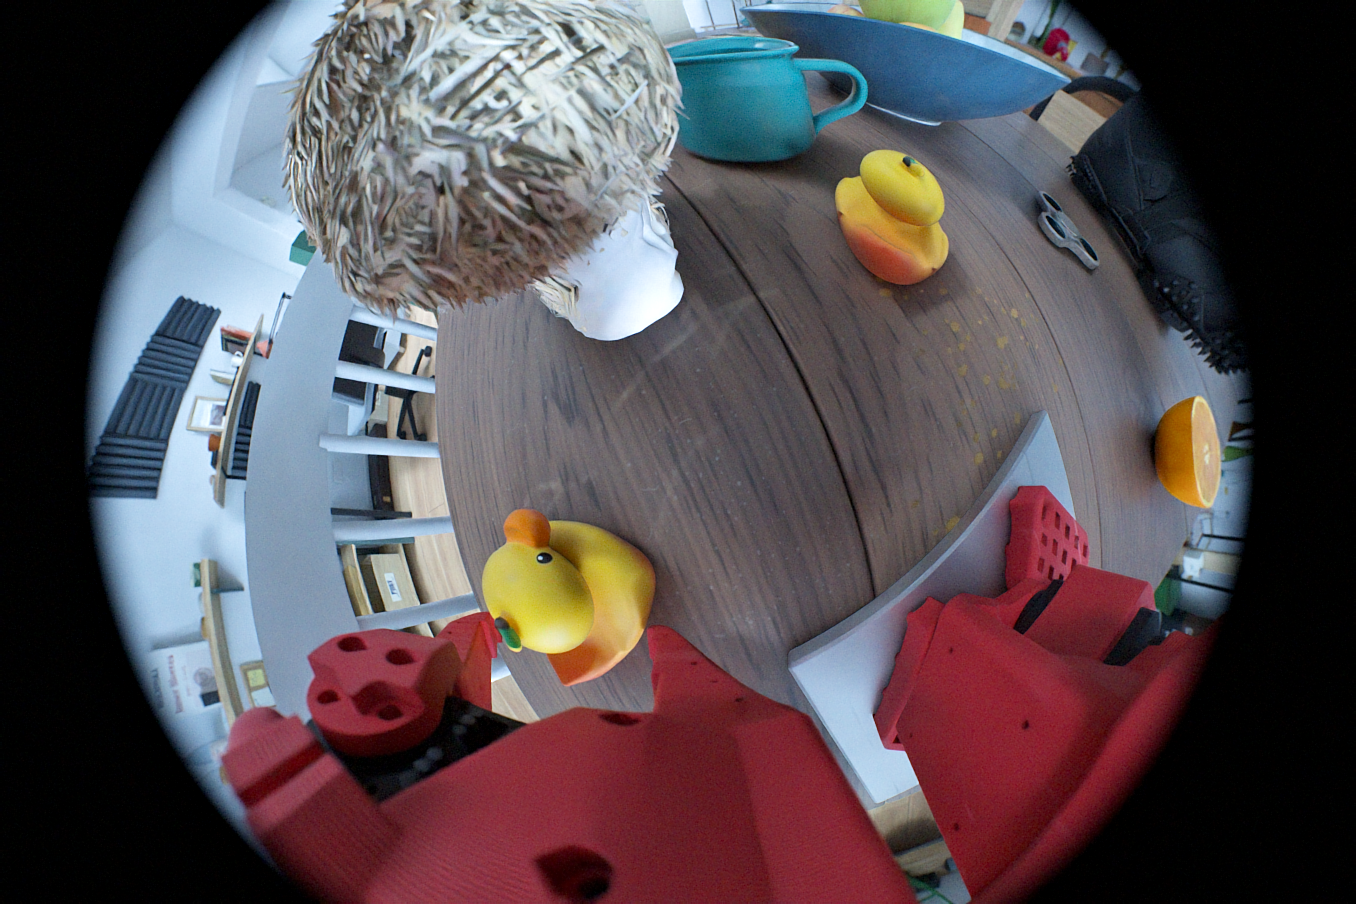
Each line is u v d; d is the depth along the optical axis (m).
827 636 0.074
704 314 0.106
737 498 0.096
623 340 0.114
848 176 0.095
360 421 0.821
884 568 0.078
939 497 0.074
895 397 0.084
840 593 0.081
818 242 0.097
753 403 0.098
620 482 0.107
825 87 0.105
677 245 0.114
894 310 0.086
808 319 0.096
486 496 0.125
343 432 1.237
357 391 0.720
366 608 0.707
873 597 0.077
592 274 0.083
